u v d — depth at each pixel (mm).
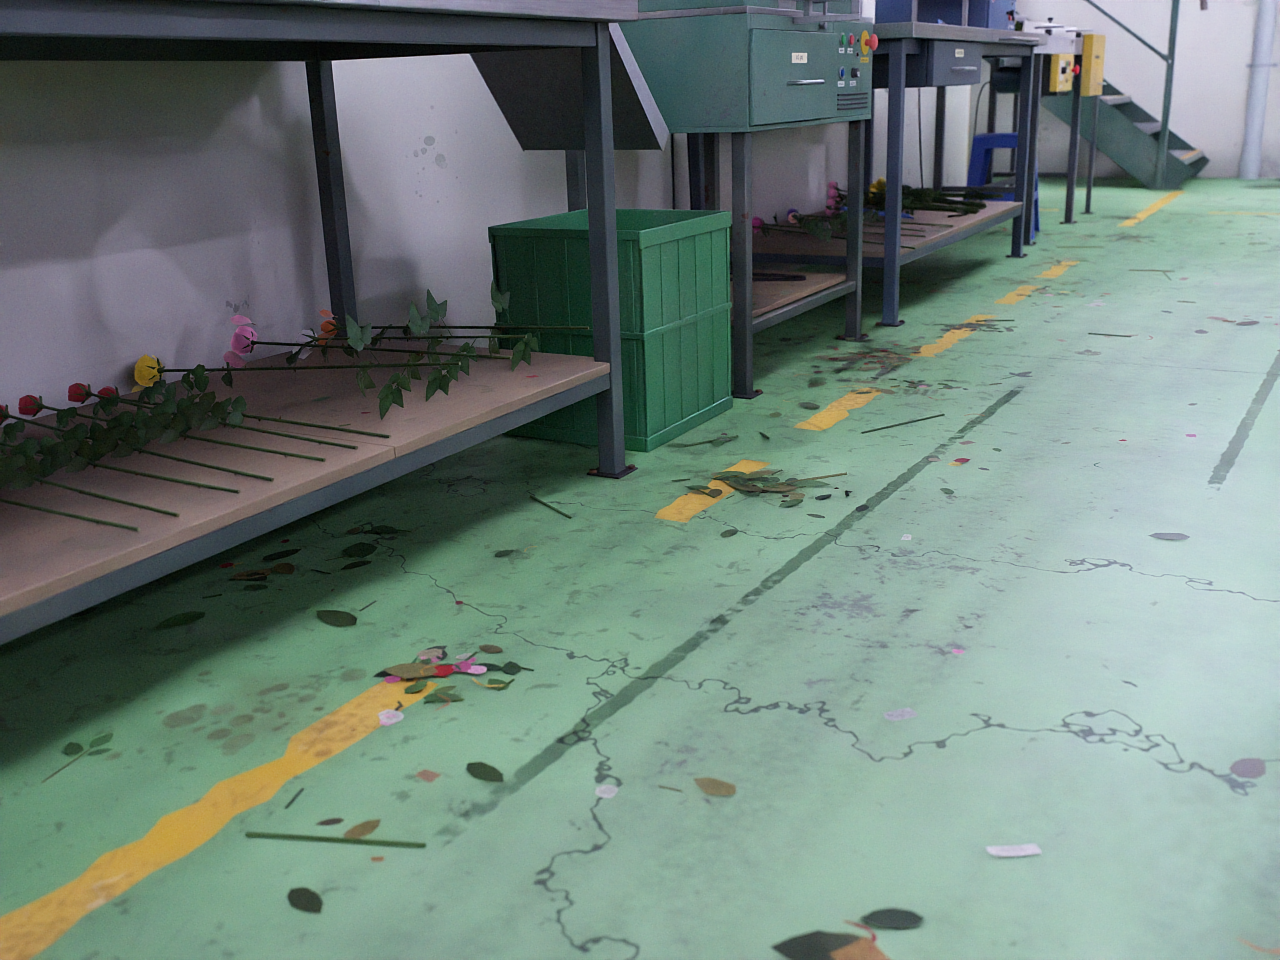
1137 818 1225
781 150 4664
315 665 1615
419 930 1096
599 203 2218
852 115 3268
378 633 1705
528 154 3258
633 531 2065
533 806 1280
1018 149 4918
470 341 3138
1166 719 1411
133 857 1215
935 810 1250
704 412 2709
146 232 2258
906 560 1902
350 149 2686
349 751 1400
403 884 1160
